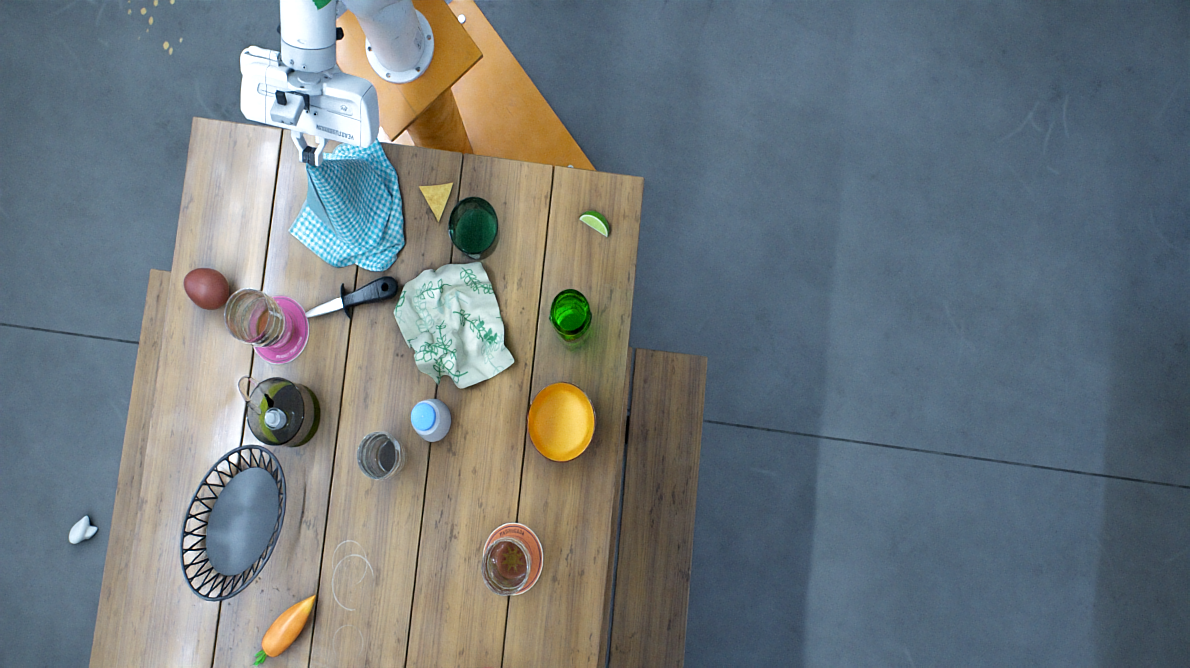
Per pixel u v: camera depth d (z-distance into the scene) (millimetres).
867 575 2409
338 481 1682
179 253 1719
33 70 2523
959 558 2413
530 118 2502
